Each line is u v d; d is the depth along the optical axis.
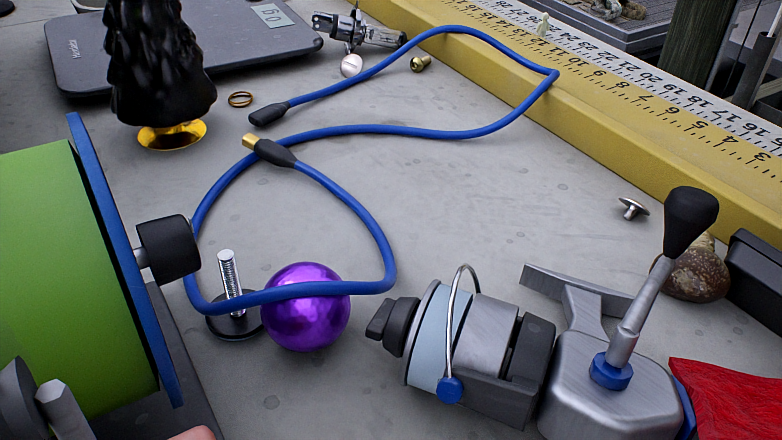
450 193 0.396
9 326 0.163
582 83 0.511
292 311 0.267
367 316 0.312
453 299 0.241
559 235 0.365
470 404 0.236
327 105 0.484
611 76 0.522
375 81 0.518
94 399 0.185
